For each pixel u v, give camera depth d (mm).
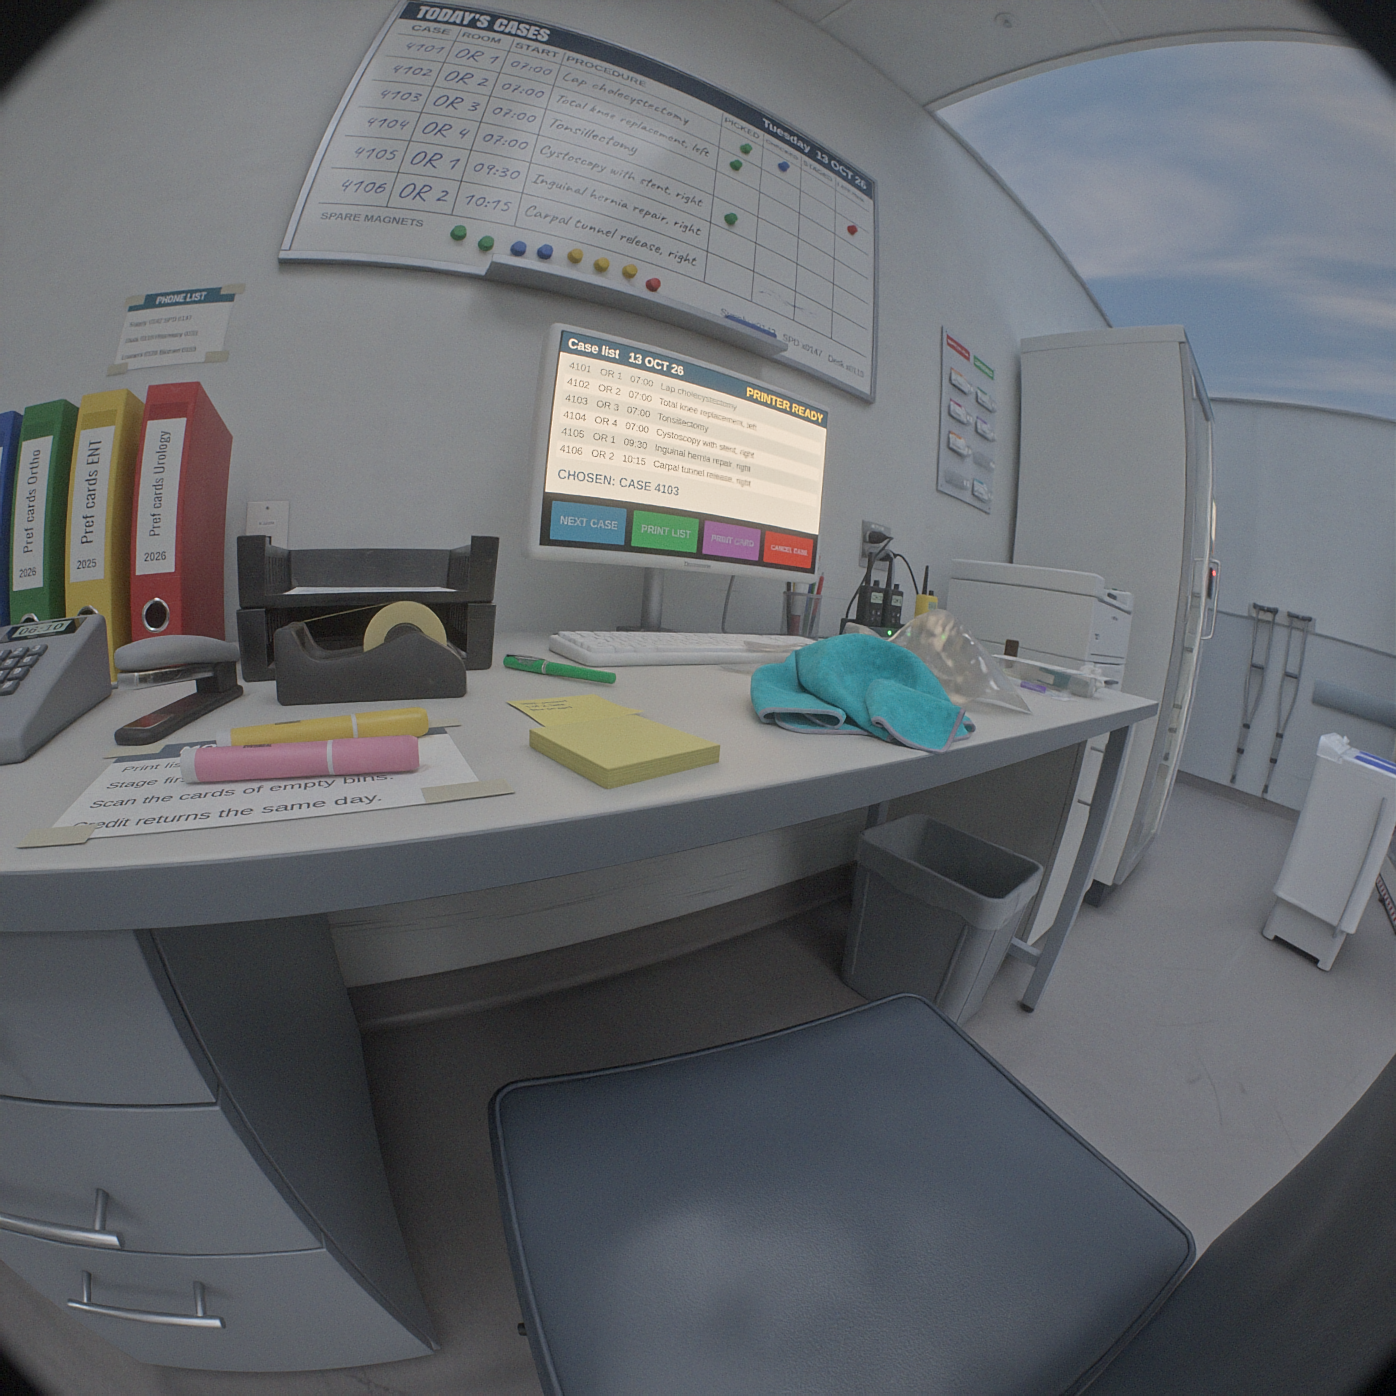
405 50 393
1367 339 834
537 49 513
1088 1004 1054
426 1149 649
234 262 447
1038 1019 1028
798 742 358
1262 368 1679
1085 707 652
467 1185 604
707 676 582
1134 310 1848
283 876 157
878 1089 393
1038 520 1589
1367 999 708
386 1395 238
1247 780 2488
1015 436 1627
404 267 604
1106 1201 244
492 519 825
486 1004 1011
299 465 630
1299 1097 549
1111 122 754
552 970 1093
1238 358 1738
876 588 1103
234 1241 171
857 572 1314
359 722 264
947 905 950
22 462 214
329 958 694
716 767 295
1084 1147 312
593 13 518
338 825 182
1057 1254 212
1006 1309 182
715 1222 269
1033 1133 334
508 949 1029
